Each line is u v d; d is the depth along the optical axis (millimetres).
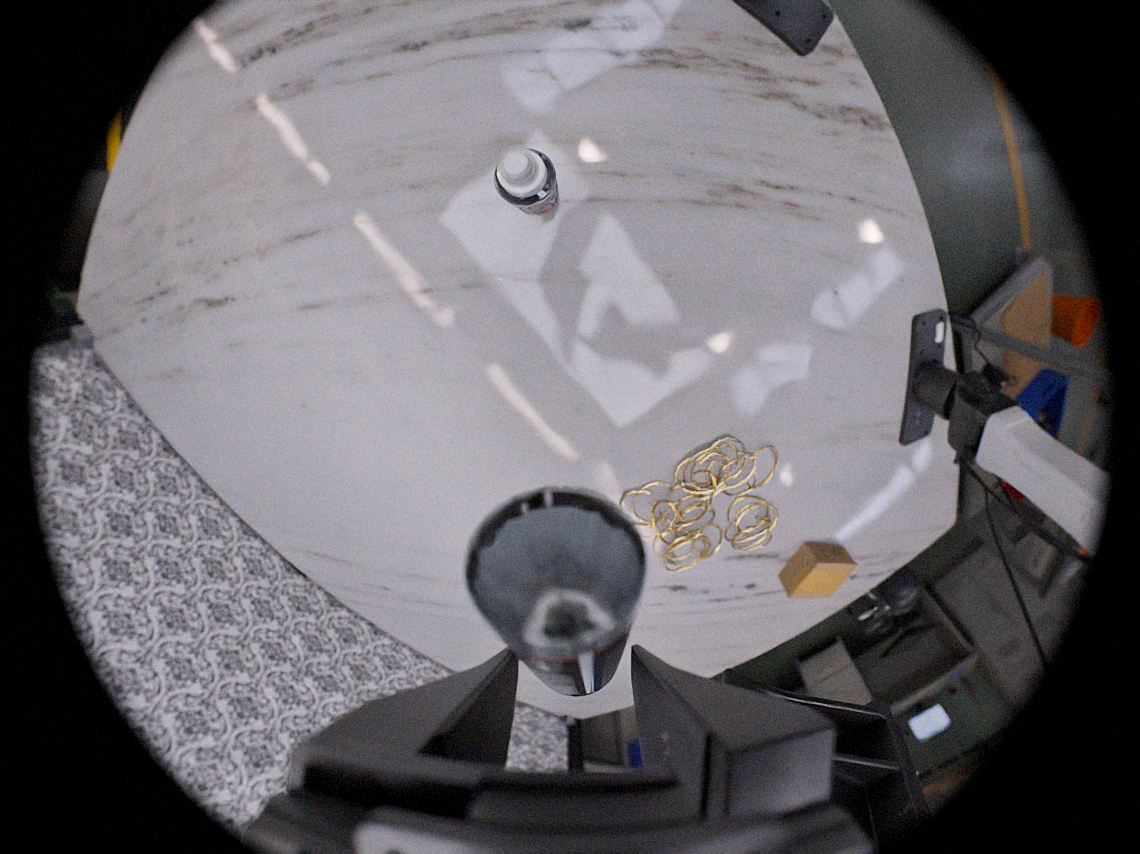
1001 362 1003
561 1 209
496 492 432
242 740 267
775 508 453
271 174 261
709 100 253
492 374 369
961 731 1254
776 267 323
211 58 190
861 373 373
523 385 375
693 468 419
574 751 690
